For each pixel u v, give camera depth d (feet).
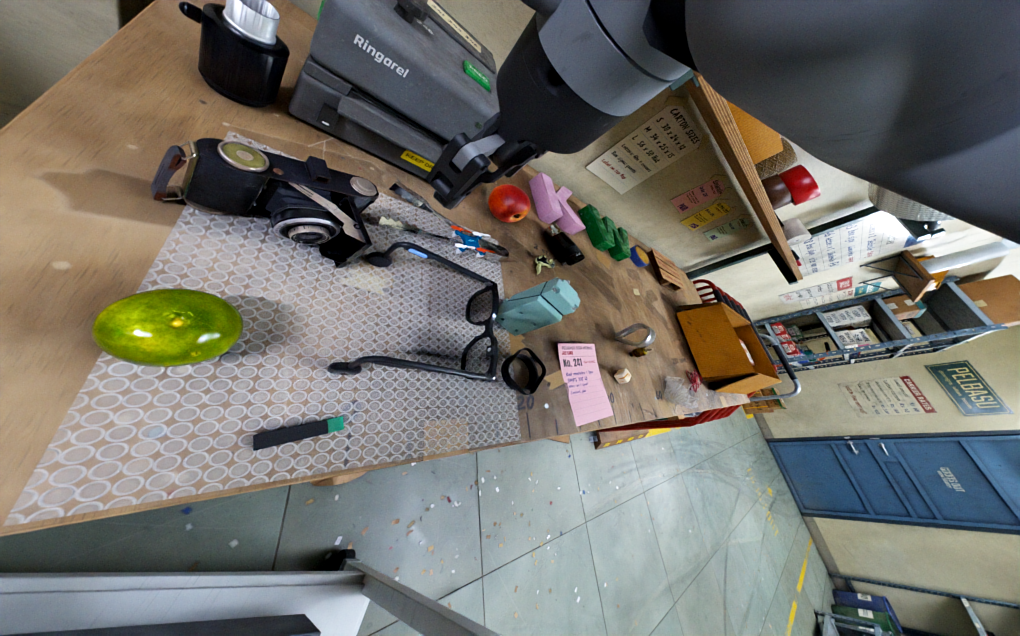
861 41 0.190
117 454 0.556
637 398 1.956
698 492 7.154
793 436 12.618
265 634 1.526
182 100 0.899
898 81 0.223
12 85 1.446
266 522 2.355
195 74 0.959
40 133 0.671
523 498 3.959
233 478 0.639
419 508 3.103
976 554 9.206
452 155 0.625
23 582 1.347
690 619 5.071
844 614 9.353
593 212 2.619
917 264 4.816
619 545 4.729
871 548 10.539
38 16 1.237
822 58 0.205
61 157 0.677
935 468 10.159
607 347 1.986
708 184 2.951
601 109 0.530
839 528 11.138
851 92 0.234
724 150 2.154
